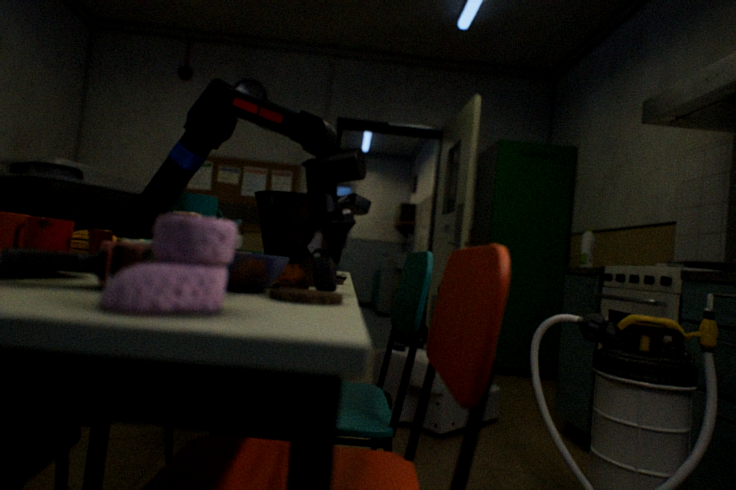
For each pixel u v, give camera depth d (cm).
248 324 45.4
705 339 143.8
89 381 42.0
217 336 40.2
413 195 835.8
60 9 412.7
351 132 761.7
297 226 100.2
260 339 40.4
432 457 214.6
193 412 42.3
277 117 97.2
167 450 140.6
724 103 207.1
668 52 303.4
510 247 407.6
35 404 41.8
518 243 408.0
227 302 62.3
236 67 462.7
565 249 409.5
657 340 156.6
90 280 75.0
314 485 42.1
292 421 42.3
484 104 471.5
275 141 461.6
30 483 163.0
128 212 105.4
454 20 393.0
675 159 286.1
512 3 360.7
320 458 42.2
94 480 102.3
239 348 40.3
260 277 78.5
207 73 461.3
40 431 89.2
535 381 162.5
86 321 39.9
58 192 224.7
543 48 426.2
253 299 69.1
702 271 168.6
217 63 462.1
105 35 458.7
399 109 467.8
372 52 464.1
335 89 465.9
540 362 405.0
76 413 41.9
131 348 39.9
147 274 45.9
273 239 109.5
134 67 458.7
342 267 878.7
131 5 422.0
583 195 394.6
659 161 300.9
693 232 264.7
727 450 153.8
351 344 40.7
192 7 414.5
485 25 396.2
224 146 459.4
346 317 58.0
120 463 180.8
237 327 43.1
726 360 156.0
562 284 408.3
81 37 444.5
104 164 454.2
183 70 449.5
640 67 331.8
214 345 40.2
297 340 40.5
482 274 65.2
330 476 42.2
